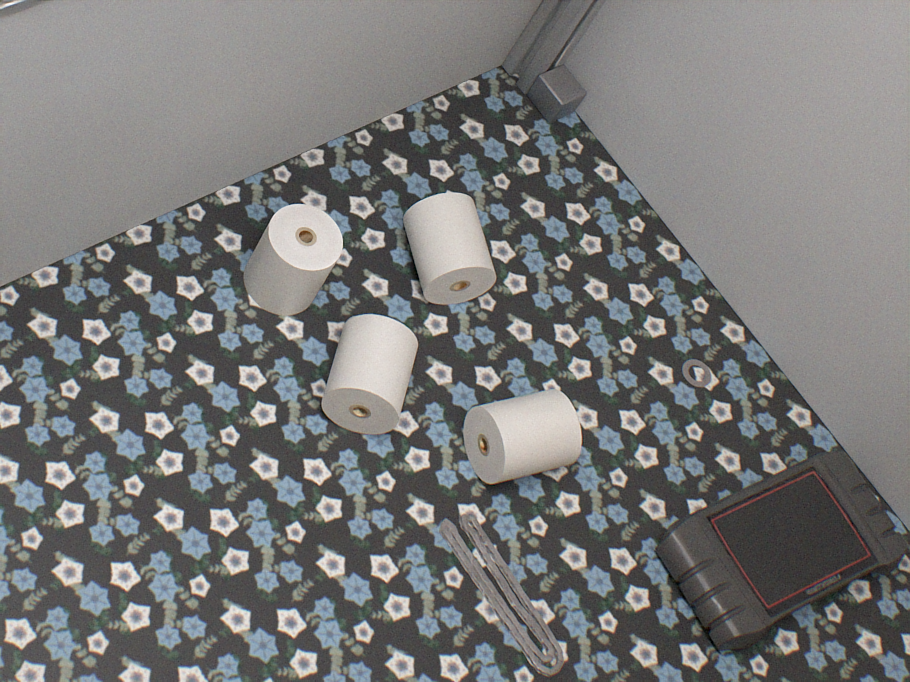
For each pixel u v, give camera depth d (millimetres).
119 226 2009
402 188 2155
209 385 1962
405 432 1996
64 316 1957
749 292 2168
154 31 1725
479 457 1982
